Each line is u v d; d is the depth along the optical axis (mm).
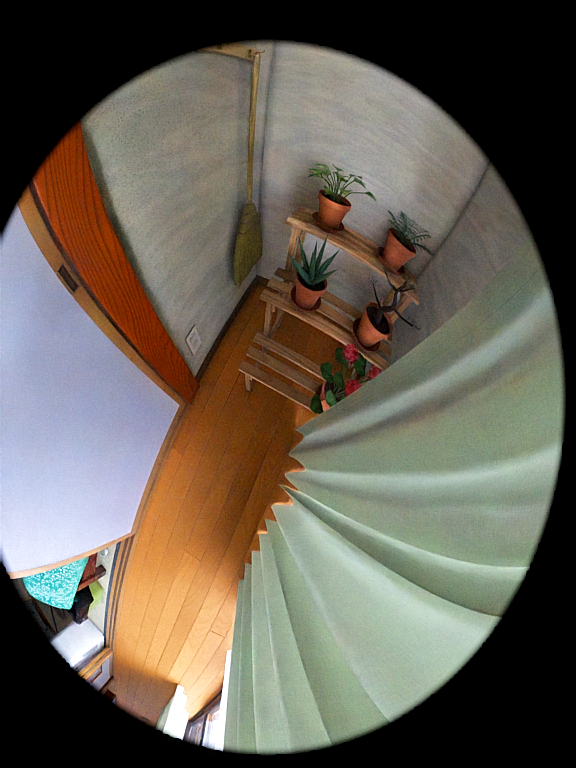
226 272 760
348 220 592
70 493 268
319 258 496
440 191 223
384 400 331
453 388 126
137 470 625
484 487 72
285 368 804
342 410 487
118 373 401
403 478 246
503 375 50
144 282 369
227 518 793
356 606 144
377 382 315
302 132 326
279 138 376
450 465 151
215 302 794
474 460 111
